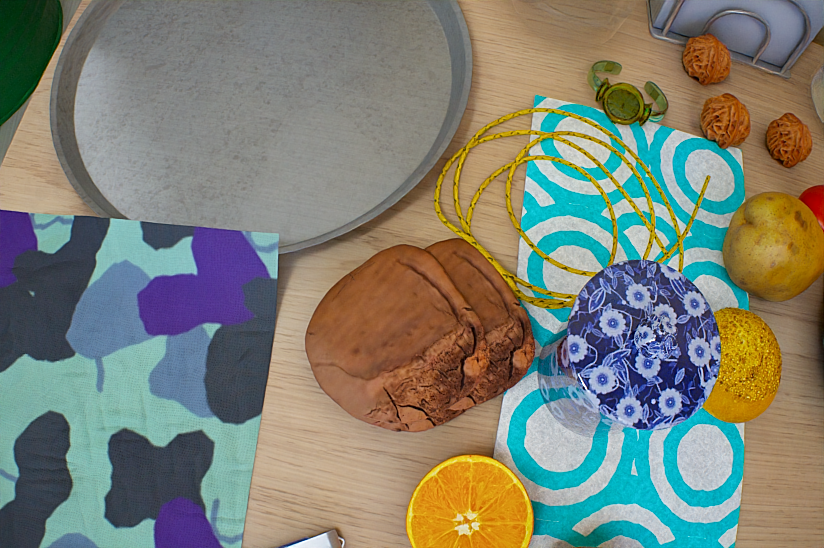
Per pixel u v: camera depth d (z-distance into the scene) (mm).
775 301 388
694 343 307
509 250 423
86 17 461
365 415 359
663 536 360
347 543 361
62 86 443
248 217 424
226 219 424
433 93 460
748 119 426
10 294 400
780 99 477
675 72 478
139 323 397
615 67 468
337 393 362
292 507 367
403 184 432
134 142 442
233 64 465
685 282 320
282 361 396
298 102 455
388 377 359
